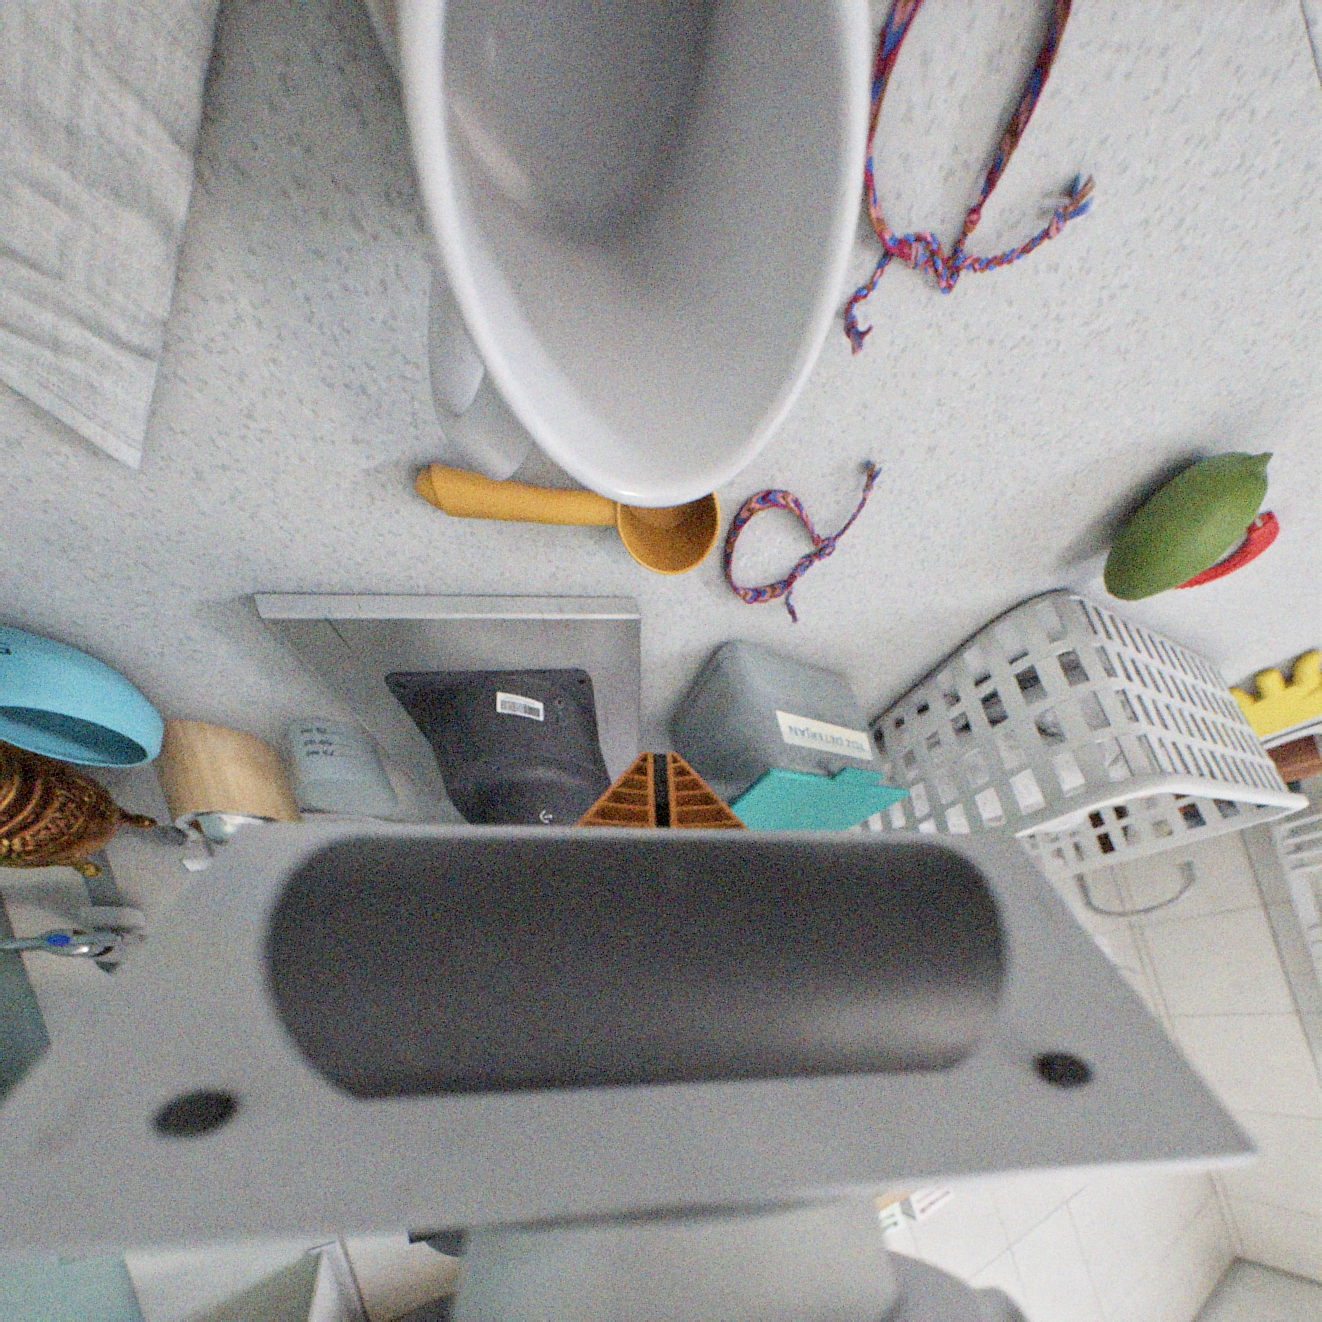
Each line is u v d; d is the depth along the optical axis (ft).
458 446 0.425
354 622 0.747
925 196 0.455
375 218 0.412
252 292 0.439
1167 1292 3.825
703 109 0.345
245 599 0.718
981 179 0.451
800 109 0.274
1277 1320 3.815
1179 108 0.432
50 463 0.529
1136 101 0.424
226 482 0.574
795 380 0.363
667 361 0.404
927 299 0.527
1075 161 0.451
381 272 0.441
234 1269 1.308
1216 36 0.399
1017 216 0.479
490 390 0.381
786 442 0.642
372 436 0.556
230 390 0.498
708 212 0.361
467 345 0.419
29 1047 1.147
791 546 0.797
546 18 0.335
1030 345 0.585
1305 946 3.628
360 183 0.394
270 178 0.385
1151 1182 3.975
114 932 1.108
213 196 0.388
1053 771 1.008
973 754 1.335
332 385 0.508
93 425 0.493
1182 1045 4.469
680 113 0.371
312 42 0.336
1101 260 0.522
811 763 1.326
